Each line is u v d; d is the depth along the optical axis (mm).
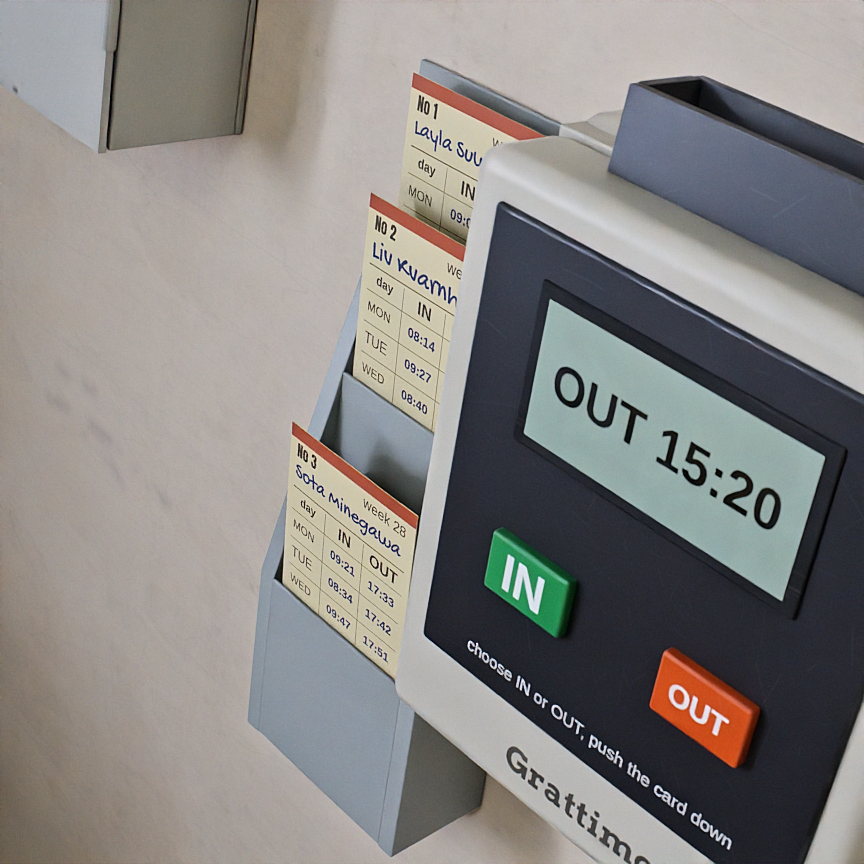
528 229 425
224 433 765
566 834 464
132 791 925
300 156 681
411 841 638
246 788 820
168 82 662
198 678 833
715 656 404
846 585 370
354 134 652
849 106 482
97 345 844
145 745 898
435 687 494
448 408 464
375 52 633
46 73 669
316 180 676
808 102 492
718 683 403
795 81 494
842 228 385
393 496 626
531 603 444
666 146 419
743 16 503
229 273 737
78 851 1009
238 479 764
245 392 745
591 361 415
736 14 505
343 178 662
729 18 507
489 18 584
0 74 702
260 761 803
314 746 655
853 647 372
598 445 418
